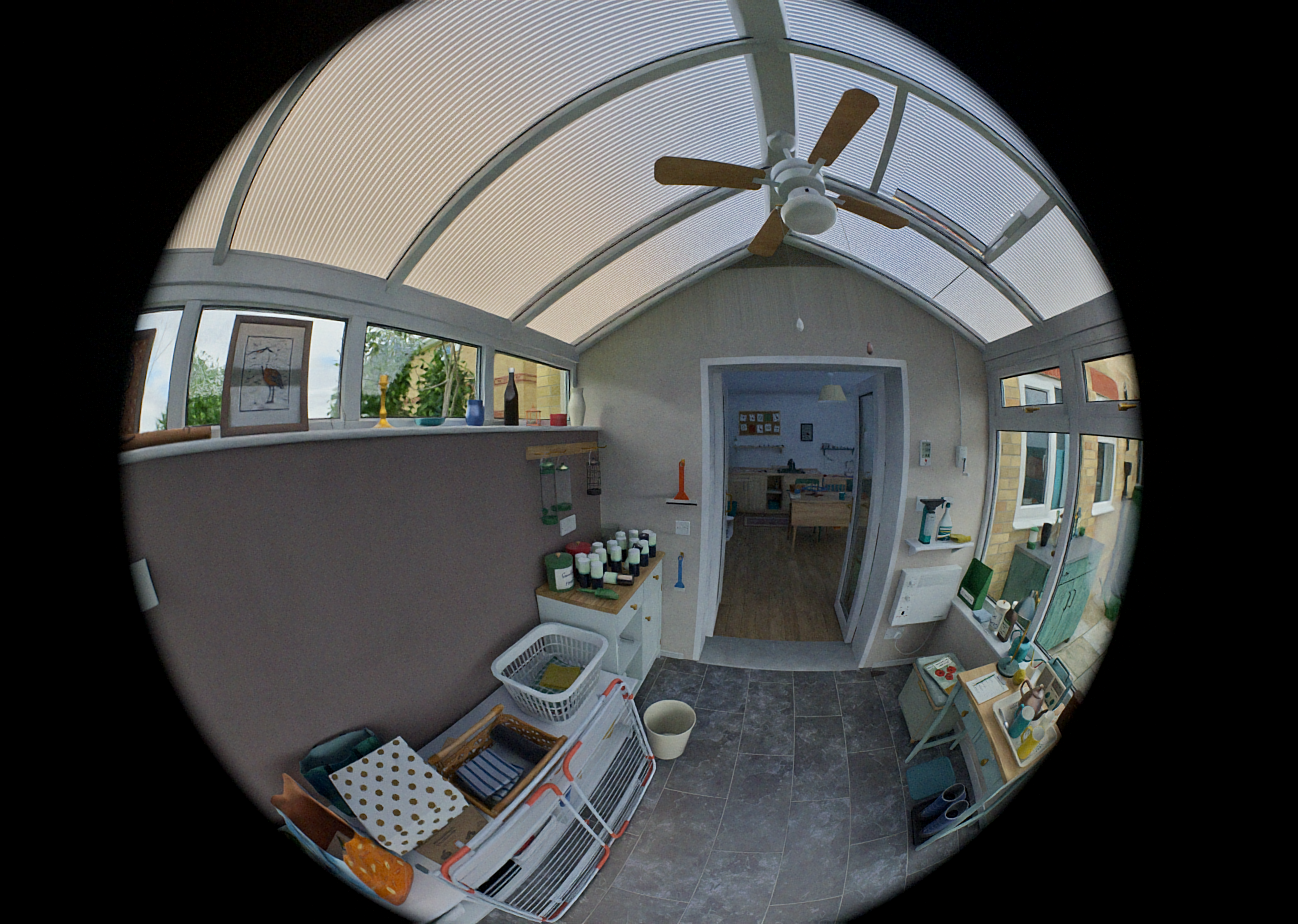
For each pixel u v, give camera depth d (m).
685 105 0.558
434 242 0.782
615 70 0.381
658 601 1.875
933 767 0.429
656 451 1.896
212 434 0.270
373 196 0.464
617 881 0.363
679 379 1.802
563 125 0.502
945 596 1.146
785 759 0.943
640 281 1.630
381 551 0.719
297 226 0.342
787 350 1.552
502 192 0.729
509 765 0.609
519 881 0.273
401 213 0.589
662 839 0.593
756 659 1.828
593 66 0.352
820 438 5.669
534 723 0.908
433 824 0.263
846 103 0.267
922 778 0.412
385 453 0.749
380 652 0.642
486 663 1.064
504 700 1.014
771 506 5.692
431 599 0.872
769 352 1.592
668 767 1.027
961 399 1.134
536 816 0.477
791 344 1.539
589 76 0.388
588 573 1.441
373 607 0.660
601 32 0.225
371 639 0.625
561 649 1.280
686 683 1.681
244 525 0.318
